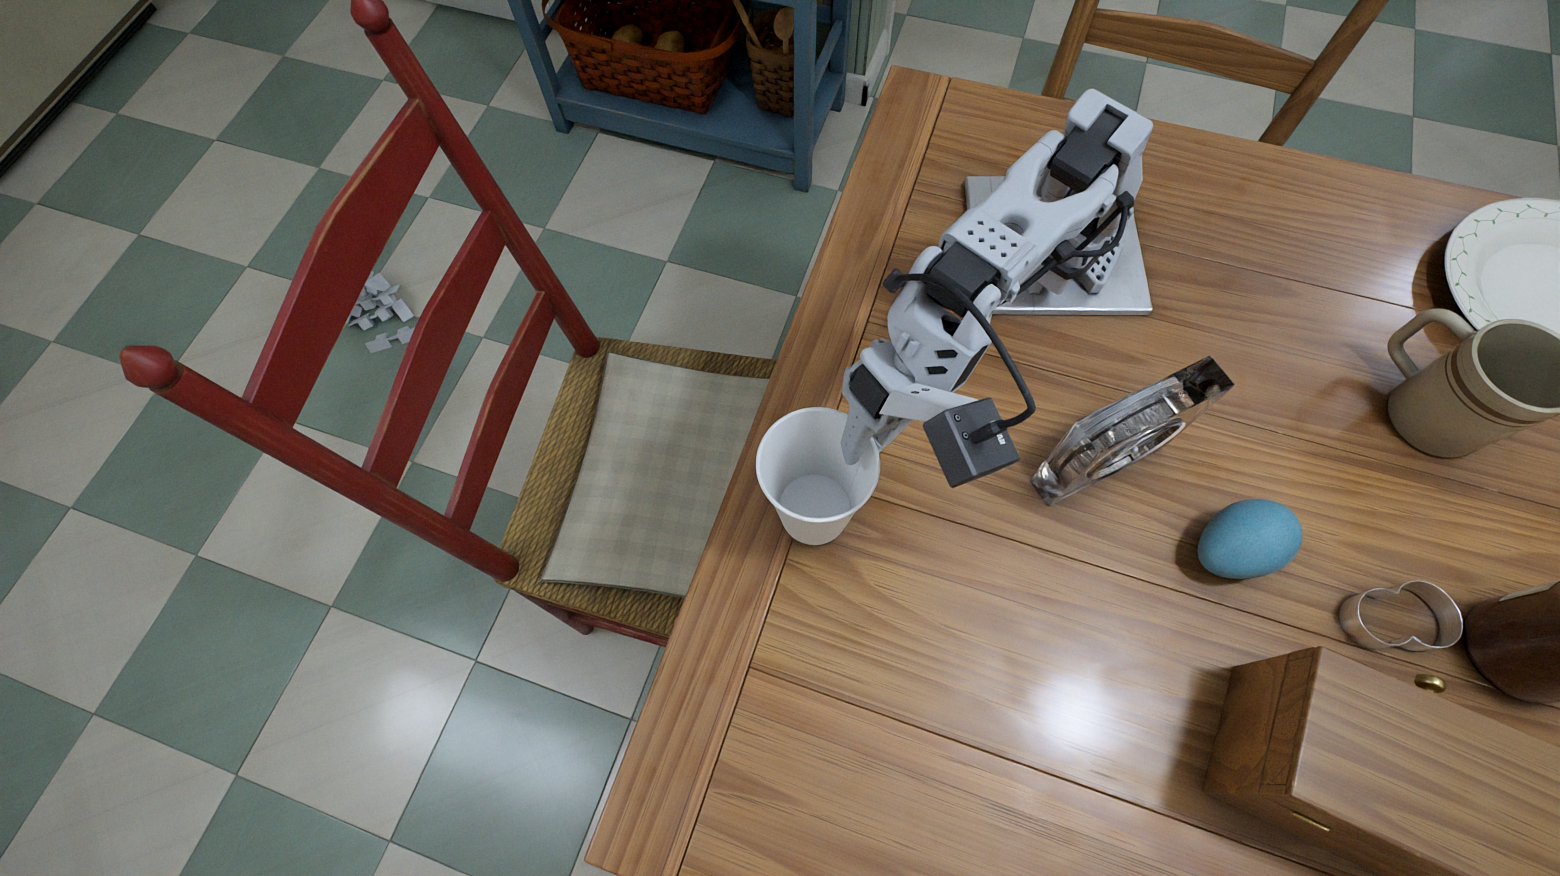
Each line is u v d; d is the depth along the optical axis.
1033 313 0.712
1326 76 1.025
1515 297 0.698
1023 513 0.640
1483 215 0.718
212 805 1.270
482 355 1.597
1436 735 0.463
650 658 1.338
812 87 1.486
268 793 1.274
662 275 1.661
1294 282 0.719
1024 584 0.616
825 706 0.585
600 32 1.759
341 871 1.224
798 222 1.704
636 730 0.583
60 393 1.599
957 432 0.423
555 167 1.795
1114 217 0.542
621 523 0.930
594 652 1.346
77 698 1.347
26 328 1.668
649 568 0.910
